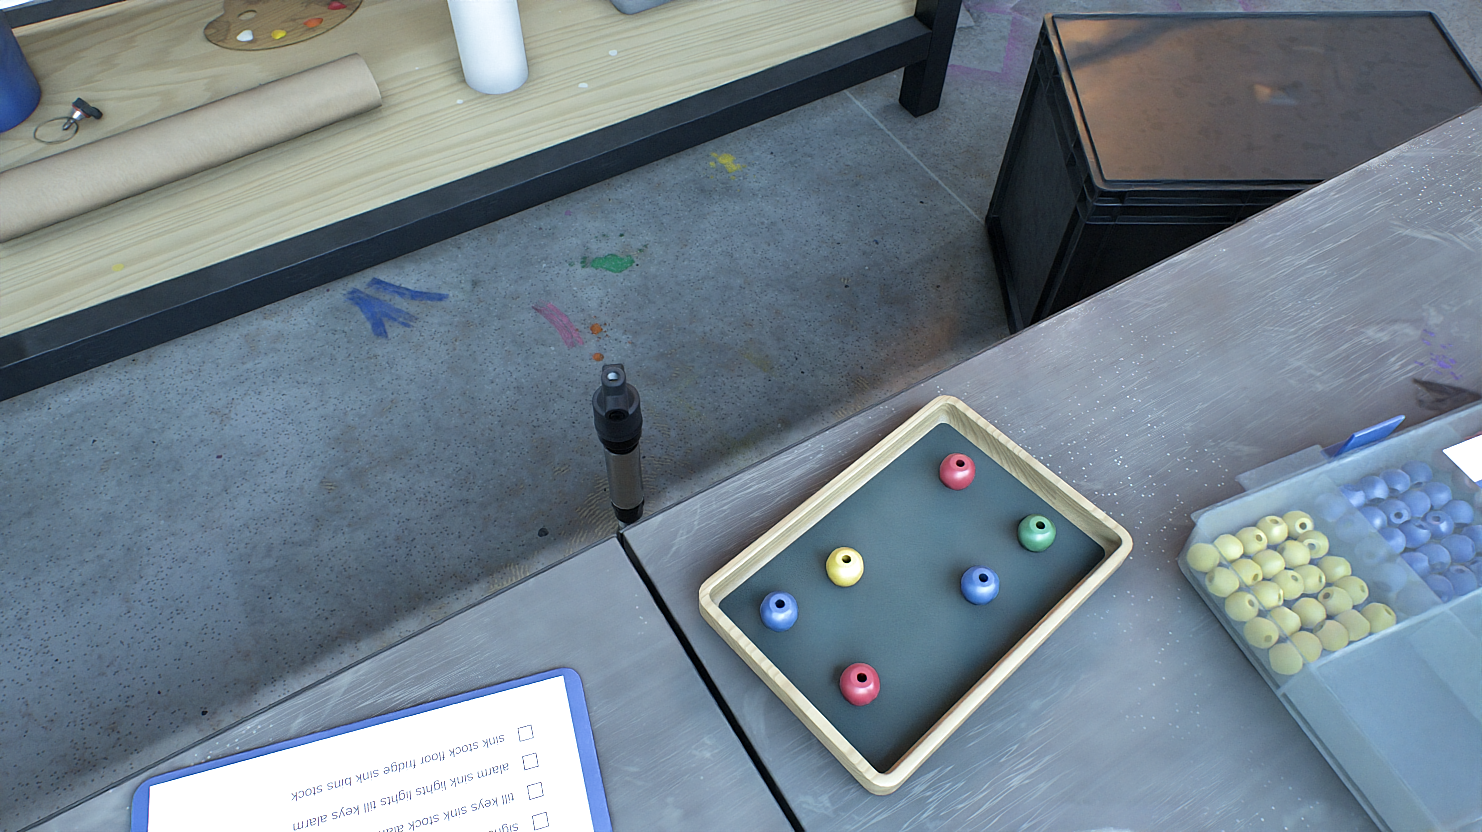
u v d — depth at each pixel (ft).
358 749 1.809
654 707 1.877
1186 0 7.851
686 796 1.788
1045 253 5.382
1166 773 1.831
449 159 5.682
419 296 5.972
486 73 5.907
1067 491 2.080
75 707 4.549
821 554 2.044
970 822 1.774
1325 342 2.418
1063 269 5.108
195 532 5.054
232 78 6.033
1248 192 4.617
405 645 1.937
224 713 4.542
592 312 5.932
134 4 6.415
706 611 1.921
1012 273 5.965
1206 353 2.392
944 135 6.905
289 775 1.782
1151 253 4.957
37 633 4.742
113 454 5.304
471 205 5.522
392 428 5.433
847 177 6.646
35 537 5.023
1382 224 2.650
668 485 5.264
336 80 5.625
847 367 5.738
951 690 1.888
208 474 5.246
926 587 2.007
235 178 5.550
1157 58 5.127
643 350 5.777
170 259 5.199
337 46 6.235
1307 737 1.875
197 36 6.251
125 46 6.174
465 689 1.890
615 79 6.122
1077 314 2.454
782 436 5.457
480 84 5.977
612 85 6.089
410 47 6.250
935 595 1.998
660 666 1.923
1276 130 4.823
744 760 1.825
